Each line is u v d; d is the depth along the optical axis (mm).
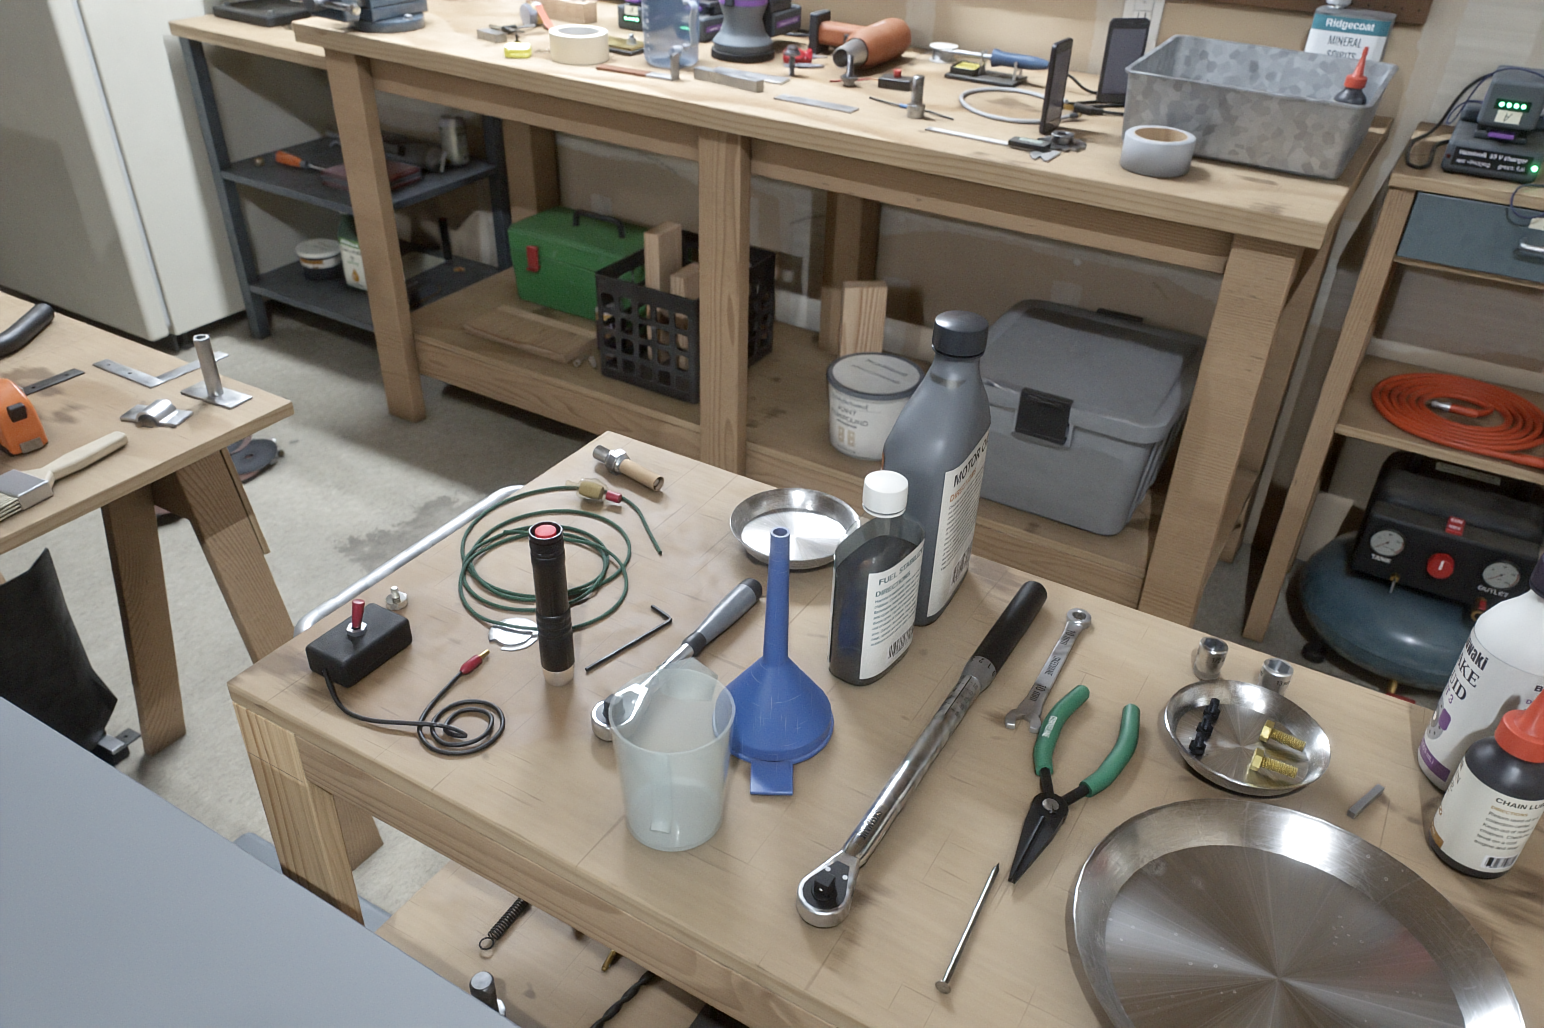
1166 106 1796
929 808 760
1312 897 700
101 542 2421
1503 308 2105
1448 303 2144
